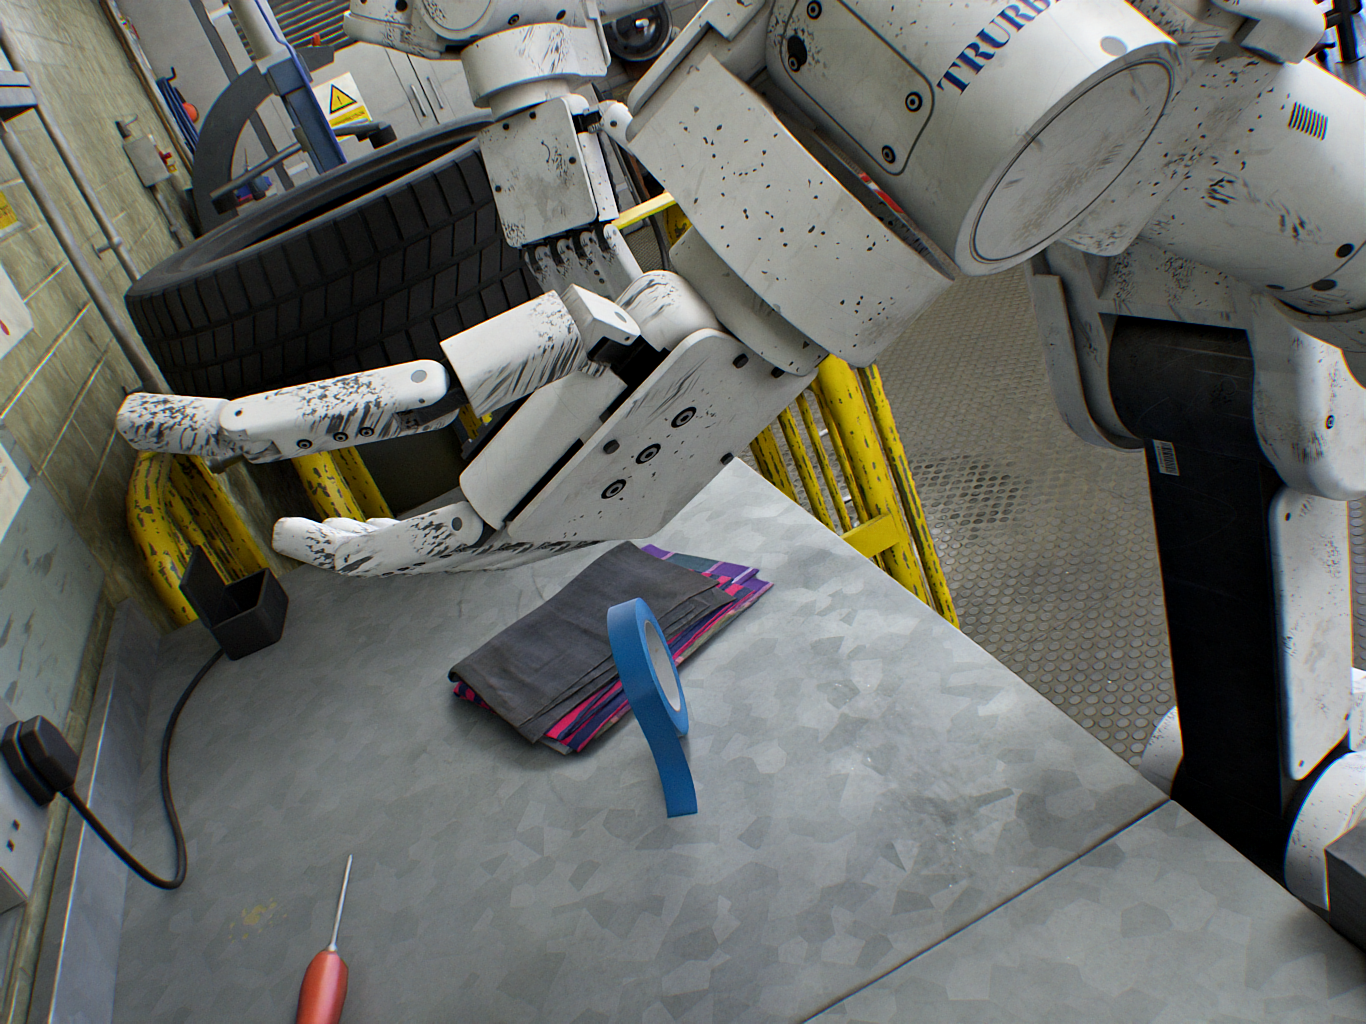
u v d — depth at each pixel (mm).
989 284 3662
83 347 1650
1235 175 333
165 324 1317
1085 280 774
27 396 1293
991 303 3526
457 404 278
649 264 5348
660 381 294
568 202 726
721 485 1084
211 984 732
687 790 730
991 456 2745
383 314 1271
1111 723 1867
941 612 1750
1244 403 715
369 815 836
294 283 1240
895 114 269
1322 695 855
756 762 733
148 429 278
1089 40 245
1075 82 243
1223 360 722
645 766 771
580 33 735
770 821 683
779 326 300
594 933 655
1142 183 328
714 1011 577
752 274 285
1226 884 525
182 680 1156
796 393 356
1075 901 552
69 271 1782
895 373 3343
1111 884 552
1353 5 4901
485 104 743
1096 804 600
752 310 298
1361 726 1156
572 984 627
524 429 312
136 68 4294
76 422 1439
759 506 1022
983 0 253
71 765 734
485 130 746
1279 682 828
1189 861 545
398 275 1259
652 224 2284
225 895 812
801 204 277
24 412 1257
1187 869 542
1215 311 699
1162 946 511
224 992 720
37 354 1408
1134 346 781
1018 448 2730
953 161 261
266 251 1229
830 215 276
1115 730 1850
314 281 1245
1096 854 572
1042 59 246
